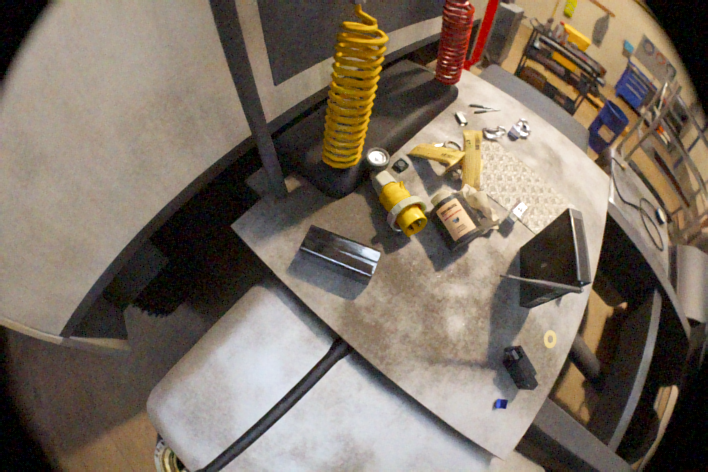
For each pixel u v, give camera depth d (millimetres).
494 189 668
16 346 1075
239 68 325
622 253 696
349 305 542
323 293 553
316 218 627
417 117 723
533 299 477
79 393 1104
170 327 1428
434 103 757
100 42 193
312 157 645
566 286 352
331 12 350
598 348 1315
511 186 675
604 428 437
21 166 172
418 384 471
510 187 673
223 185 1884
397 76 809
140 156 387
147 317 1443
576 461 381
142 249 772
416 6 478
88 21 150
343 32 385
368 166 623
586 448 355
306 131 684
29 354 1101
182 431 436
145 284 806
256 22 386
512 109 841
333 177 622
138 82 296
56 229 287
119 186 381
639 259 625
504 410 434
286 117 642
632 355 537
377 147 665
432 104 753
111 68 239
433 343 507
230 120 513
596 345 1328
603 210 656
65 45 143
